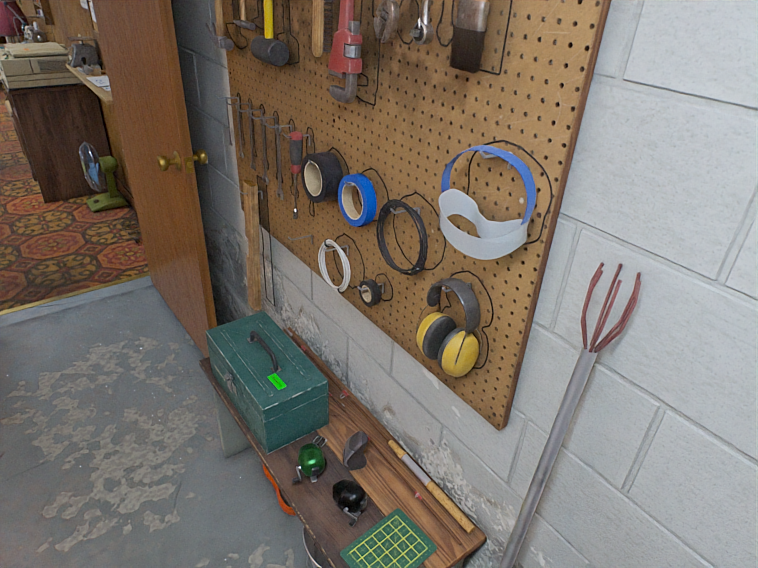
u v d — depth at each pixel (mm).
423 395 1283
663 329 730
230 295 2355
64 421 1991
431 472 1354
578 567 1007
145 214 2437
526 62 757
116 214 3498
